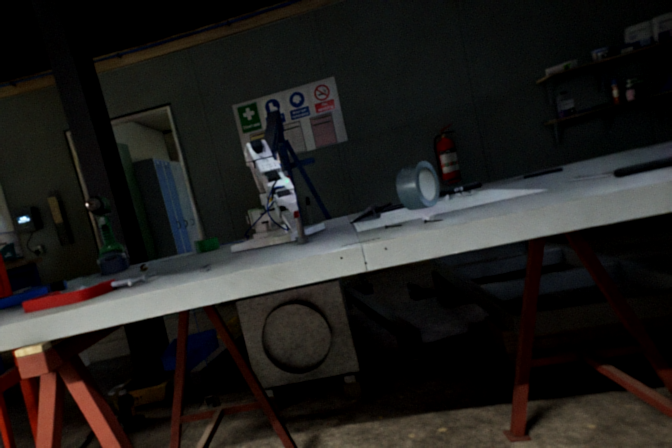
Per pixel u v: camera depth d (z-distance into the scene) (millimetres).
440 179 4385
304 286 2022
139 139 6907
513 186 1166
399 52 4328
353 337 2141
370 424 1788
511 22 4192
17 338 841
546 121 4229
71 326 826
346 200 4516
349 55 4386
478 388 1883
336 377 2284
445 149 4195
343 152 4470
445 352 2292
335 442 1722
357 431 1760
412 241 736
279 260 799
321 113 4461
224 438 1956
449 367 2120
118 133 6260
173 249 6021
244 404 1644
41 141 4867
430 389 1955
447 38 4267
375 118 4408
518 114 4251
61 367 875
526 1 4165
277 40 4459
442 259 3199
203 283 788
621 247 3525
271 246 1105
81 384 873
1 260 1895
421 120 4357
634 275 2074
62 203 4904
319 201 3305
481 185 1405
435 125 4346
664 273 1897
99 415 874
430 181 1148
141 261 3175
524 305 1495
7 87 4835
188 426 2170
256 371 2073
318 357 2025
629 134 4162
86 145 2895
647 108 4129
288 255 840
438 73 4302
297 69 4460
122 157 5696
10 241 3629
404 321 2064
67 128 4818
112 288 978
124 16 6137
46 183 4905
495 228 718
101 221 1532
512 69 4224
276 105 4509
